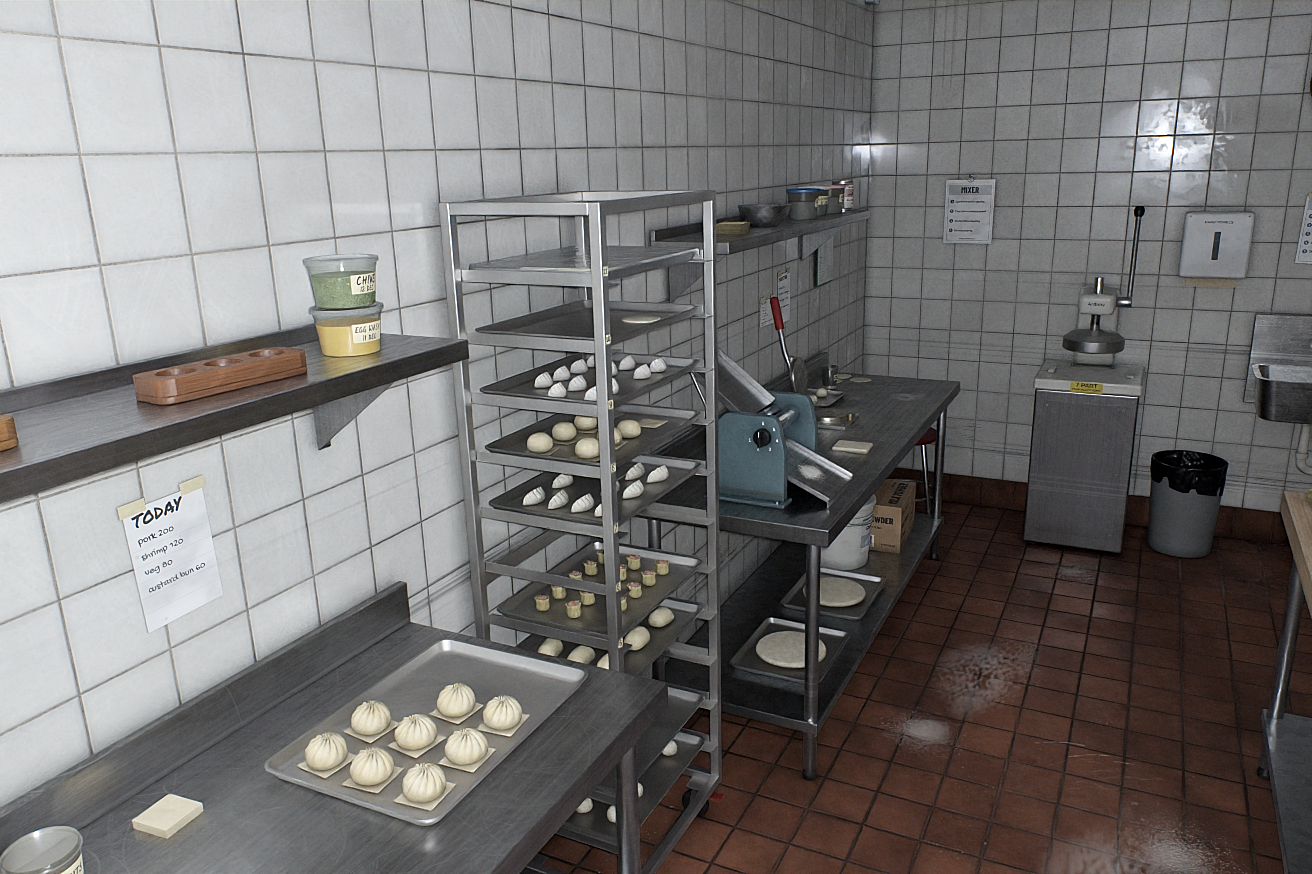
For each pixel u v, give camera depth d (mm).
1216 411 4474
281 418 1711
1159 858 2547
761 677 3092
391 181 1894
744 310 3596
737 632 3386
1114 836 2633
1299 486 4401
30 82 1280
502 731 1625
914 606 3984
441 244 2044
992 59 4516
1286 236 4180
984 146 4628
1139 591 4062
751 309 3658
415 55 1917
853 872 2528
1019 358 4806
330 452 1823
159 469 1507
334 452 1832
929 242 4857
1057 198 4544
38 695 1374
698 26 3017
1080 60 4357
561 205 1863
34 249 1306
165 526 1524
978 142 4635
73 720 1424
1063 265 4607
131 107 1407
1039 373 4434
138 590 1496
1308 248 4151
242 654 1688
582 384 2176
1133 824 2677
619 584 2057
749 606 3577
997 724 3156
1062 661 3529
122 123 1398
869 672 3491
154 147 1446
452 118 2035
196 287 1533
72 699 1419
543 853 2628
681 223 3052
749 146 3479
